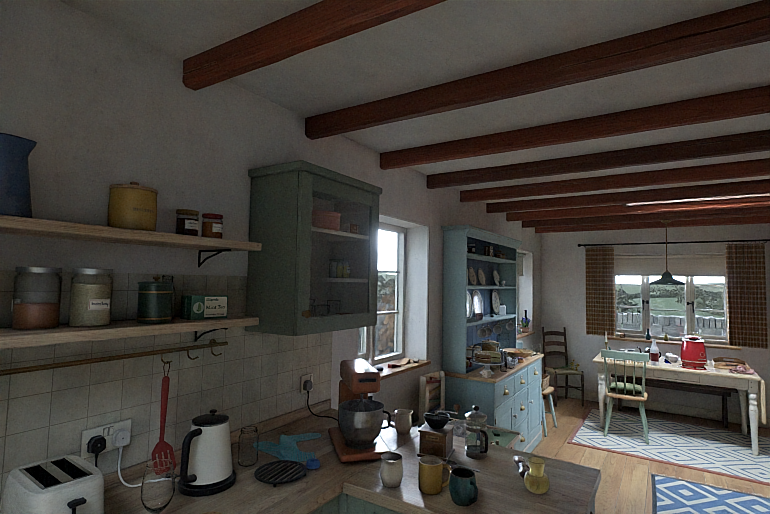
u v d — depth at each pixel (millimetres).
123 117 1509
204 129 1772
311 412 2210
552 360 6421
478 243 4334
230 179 1874
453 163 3077
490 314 4603
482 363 3442
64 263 1357
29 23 1294
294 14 1381
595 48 1533
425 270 3438
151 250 1583
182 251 1684
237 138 1908
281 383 2088
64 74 1365
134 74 1542
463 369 3496
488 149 2464
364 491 1470
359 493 1481
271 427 2024
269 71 1772
